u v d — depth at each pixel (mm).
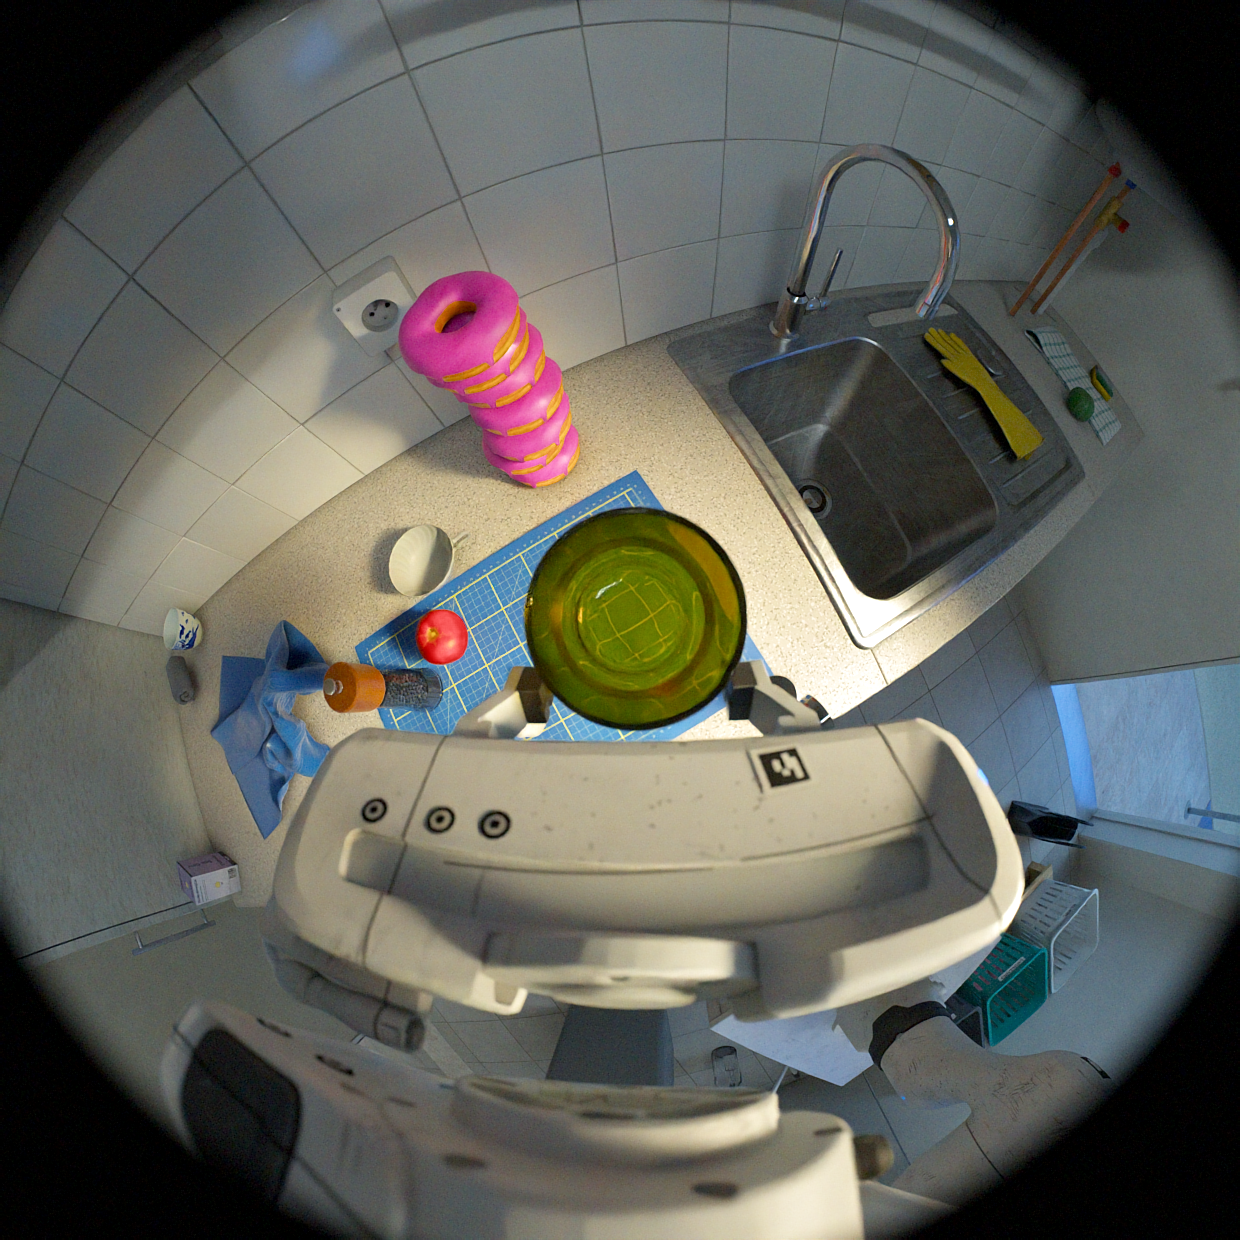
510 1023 1036
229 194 114
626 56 140
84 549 246
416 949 56
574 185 279
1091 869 750
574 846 80
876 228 405
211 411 289
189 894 301
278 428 377
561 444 457
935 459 523
